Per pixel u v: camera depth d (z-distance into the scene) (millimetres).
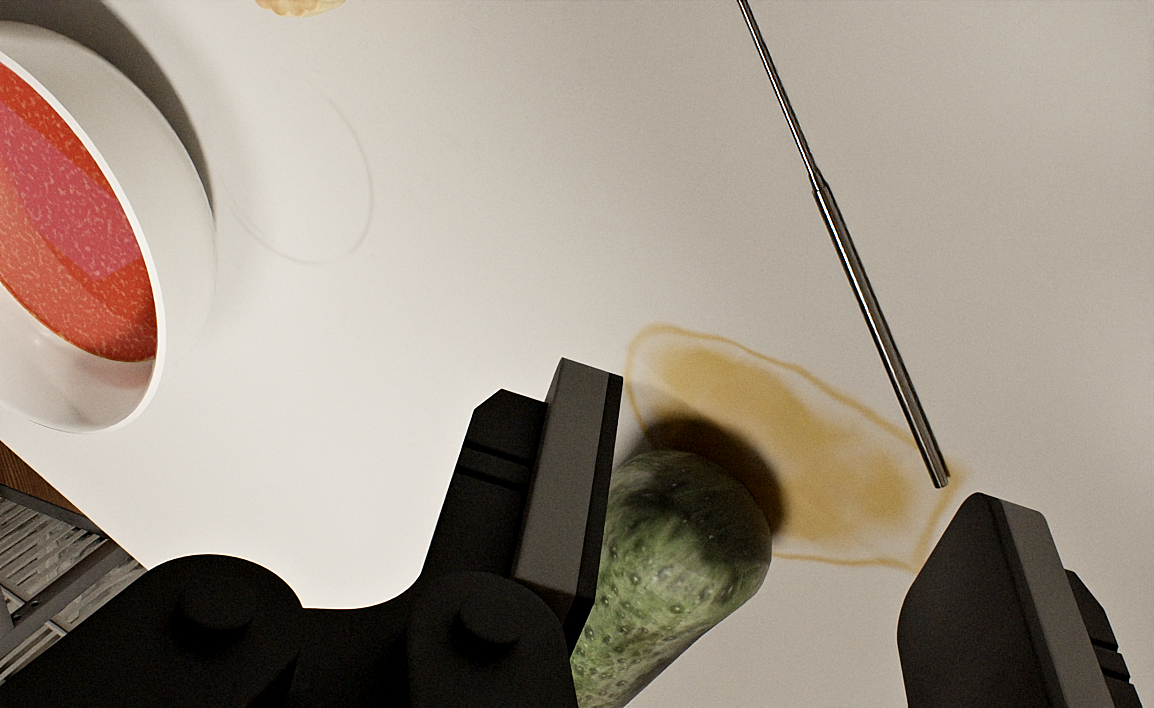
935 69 297
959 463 345
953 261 318
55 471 569
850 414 354
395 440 450
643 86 335
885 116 308
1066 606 116
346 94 384
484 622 87
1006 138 297
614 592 358
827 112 314
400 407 441
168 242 379
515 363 405
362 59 375
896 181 315
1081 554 341
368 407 449
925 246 319
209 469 512
